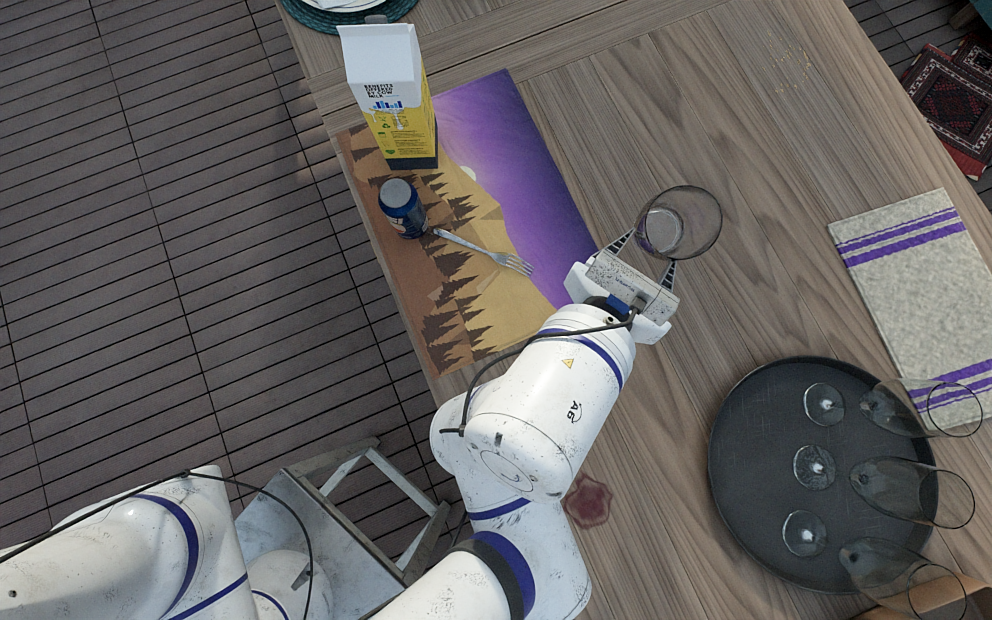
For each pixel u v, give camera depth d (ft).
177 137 5.297
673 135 2.554
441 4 2.734
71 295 4.928
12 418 4.675
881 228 2.425
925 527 2.097
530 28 2.697
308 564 2.473
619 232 2.443
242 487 4.532
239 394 4.710
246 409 4.680
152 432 4.640
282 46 5.530
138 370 4.765
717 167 2.514
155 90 5.421
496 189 2.493
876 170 2.506
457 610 1.046
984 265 2.382
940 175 2.498
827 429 2.222
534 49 2.669
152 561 1.499
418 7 2.731
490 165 2.521
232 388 4.723
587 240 2.432
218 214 5.105
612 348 1.237
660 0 2.731
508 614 1.138
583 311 1.316
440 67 2.648
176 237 5.073
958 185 2.486
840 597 2.089
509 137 2.554
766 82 2.617
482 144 2.546
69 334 4.844
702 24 2.696
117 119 5.346
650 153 2.533
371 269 4.969
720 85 2.615
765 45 2.666
